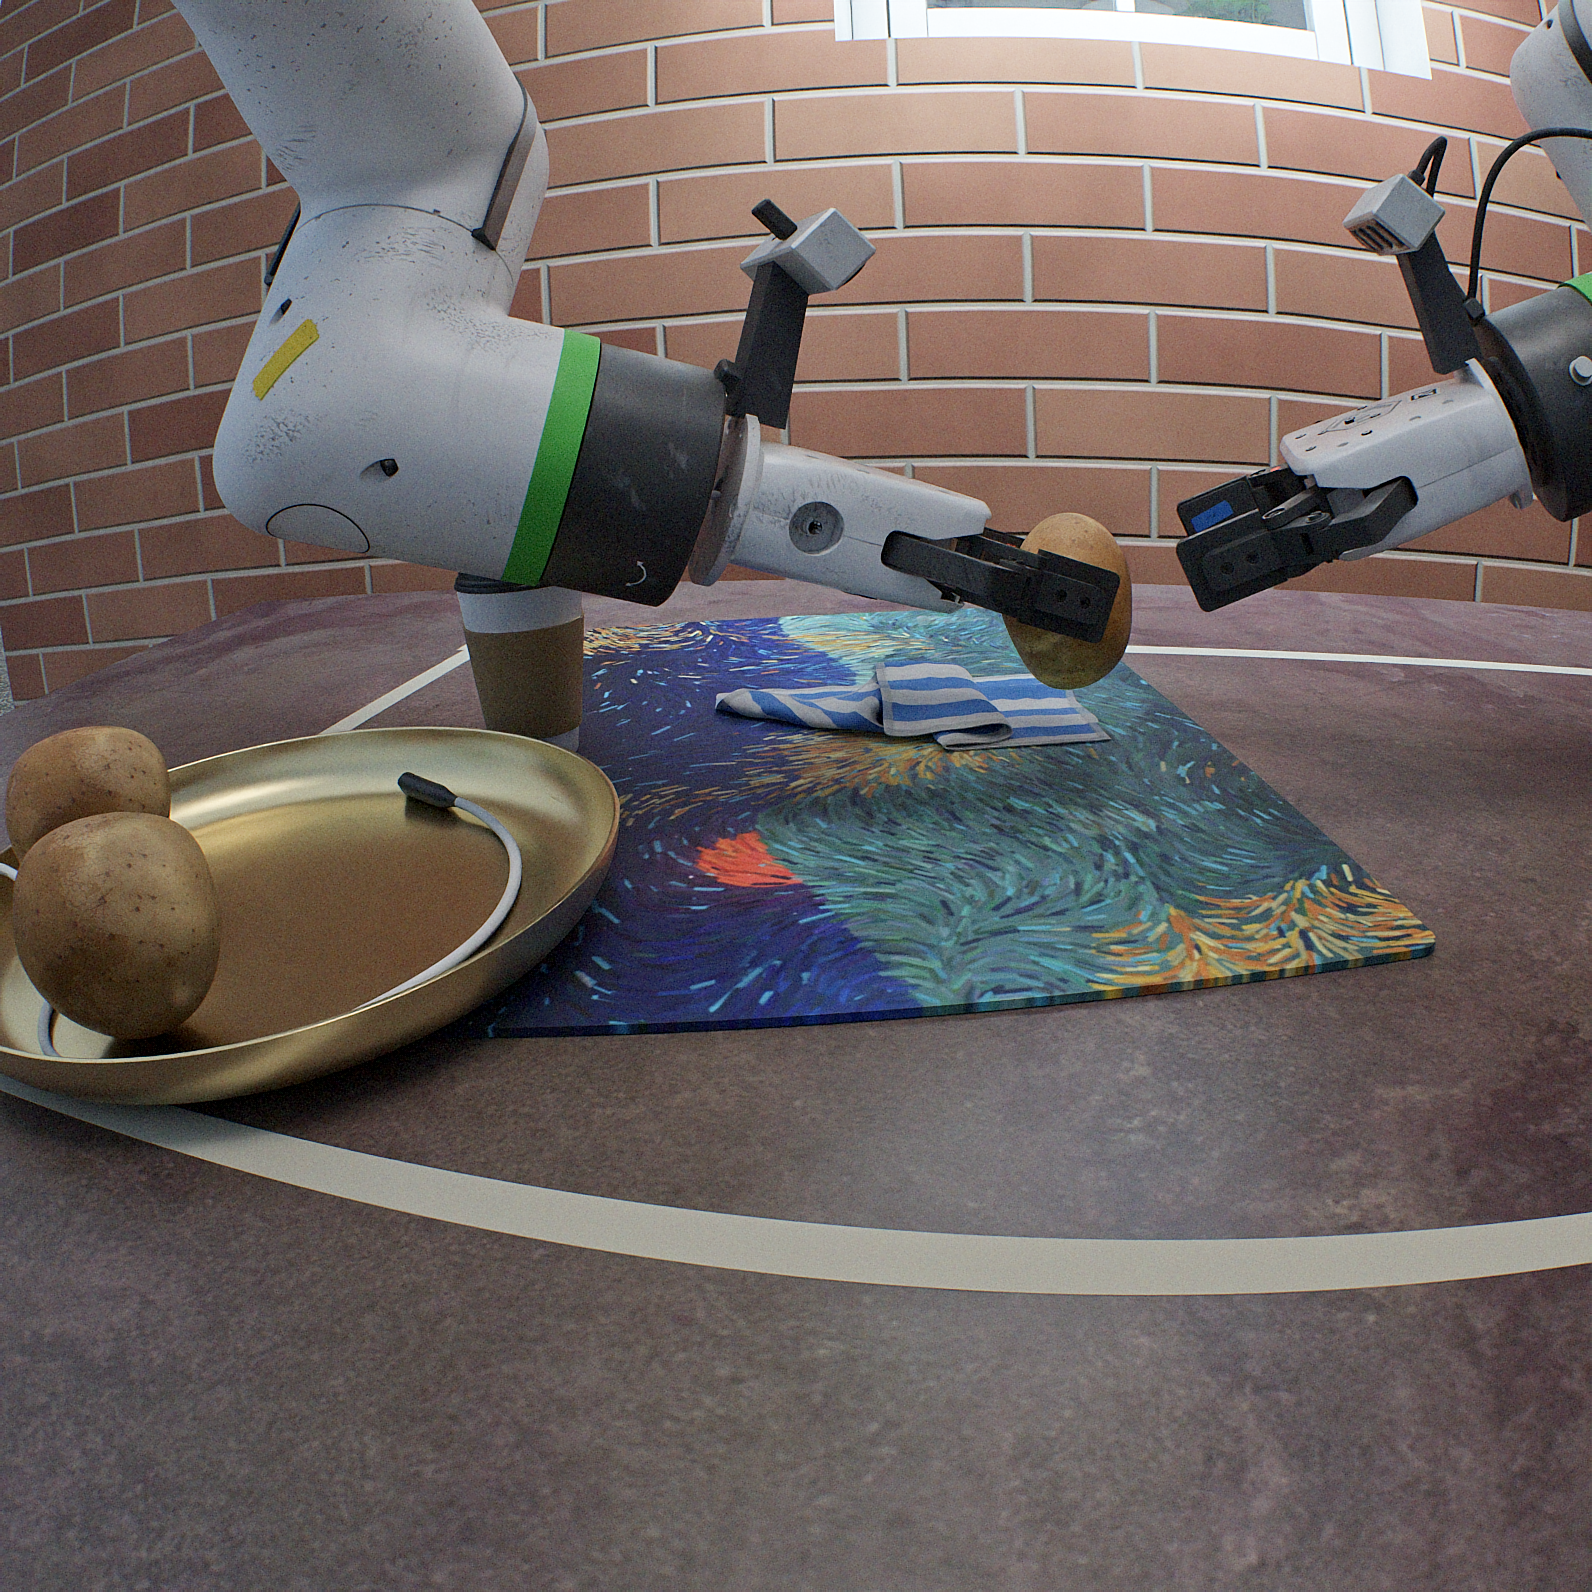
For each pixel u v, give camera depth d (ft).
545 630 1.787
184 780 1.677
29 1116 0.937
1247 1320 0.723
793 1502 0.604
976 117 3.100
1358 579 3.419
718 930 1.330
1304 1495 0.560
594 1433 0.657
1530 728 1.960
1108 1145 0.941
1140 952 1.236
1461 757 1.819
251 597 3.989
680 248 3.369
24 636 4.225
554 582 1.441
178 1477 0.561
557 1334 0.747
